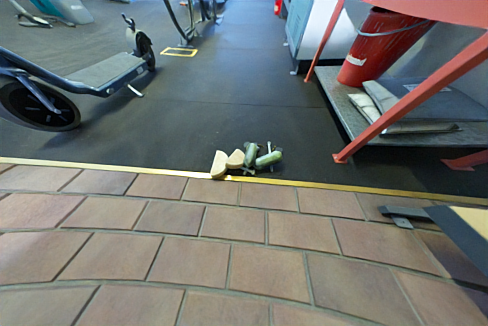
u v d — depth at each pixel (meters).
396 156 0.600
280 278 0.359
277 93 0.948
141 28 1.913
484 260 0.297
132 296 0.347
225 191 0.506
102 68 0.830
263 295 0.344
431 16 0.363
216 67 1.231
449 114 0.457
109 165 0.581
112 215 0.459
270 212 0.460
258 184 0.523
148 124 0.747
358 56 0.686
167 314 0.328
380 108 0.523
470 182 0.528
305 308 0.335
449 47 0.802
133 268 0.377
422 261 0.391
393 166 0.570
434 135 0.528
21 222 0.459
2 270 0.396
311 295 0.347
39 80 0.974
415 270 0.383
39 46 1.293
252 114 0.802
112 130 0.714
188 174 0.552
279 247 0.404
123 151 0.629
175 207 0.472
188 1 1.617
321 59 1.046
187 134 0.699
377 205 0.474
